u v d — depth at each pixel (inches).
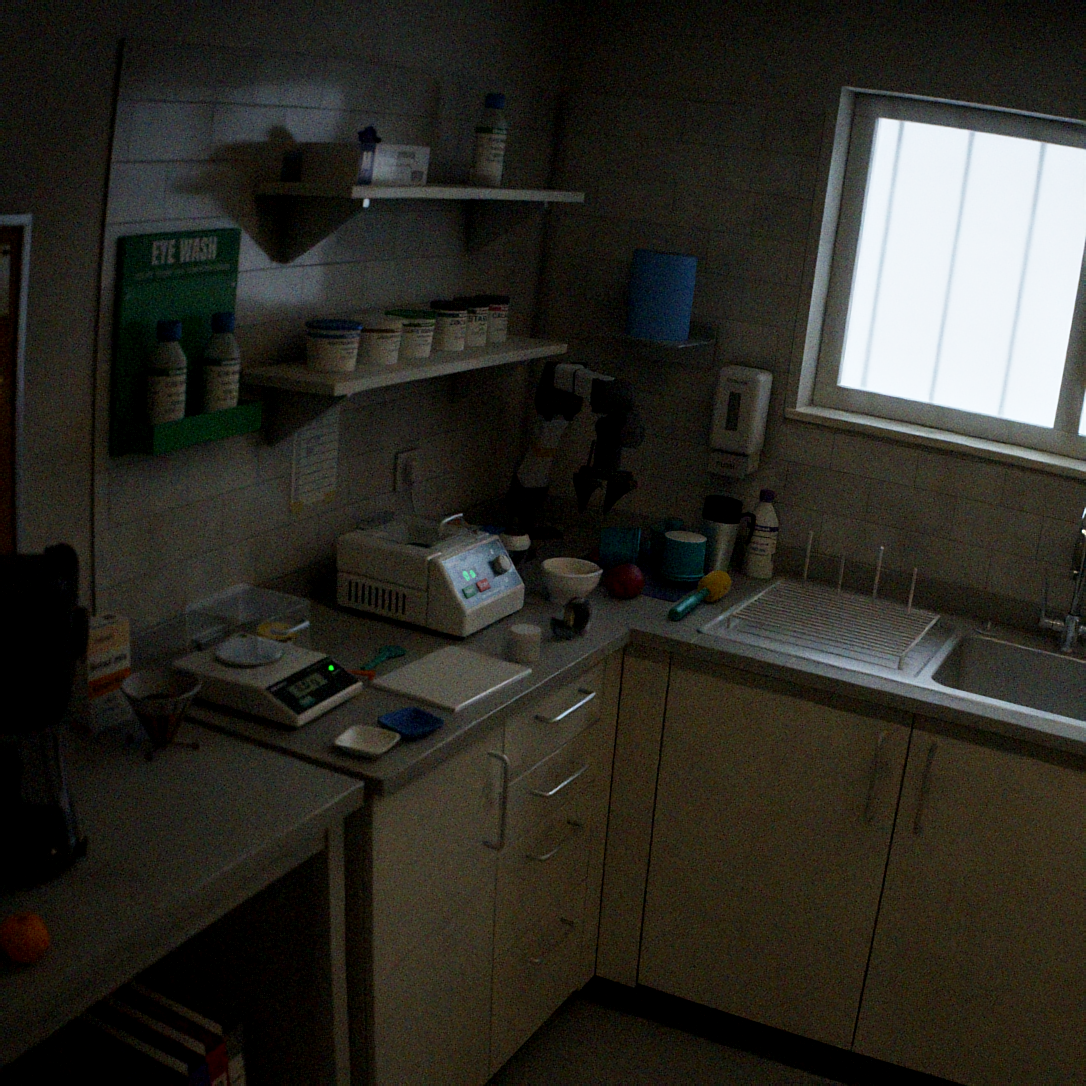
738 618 112.67
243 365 89.25
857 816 106.34
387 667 92.63
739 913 112.73
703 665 106.72
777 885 110.67
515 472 123.83
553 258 124.91
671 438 126.79
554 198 107.26
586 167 120.92
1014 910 104.37
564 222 123.39
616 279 123.55
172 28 71.35
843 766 105.42
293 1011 85.81
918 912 107.18
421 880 85.50
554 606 109.35
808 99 112.57
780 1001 114.13
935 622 115.38
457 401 117.48
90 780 70.94
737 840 110.60
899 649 107.44
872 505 122.42
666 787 111.28
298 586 102.49
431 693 88.45
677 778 110.67
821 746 105.51
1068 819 100.61
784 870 110.02
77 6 63.37
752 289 119.67
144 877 62.82
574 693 101.59
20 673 55.37
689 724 108.76
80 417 75.55
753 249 118.43
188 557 89.22
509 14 106.94
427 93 99.57
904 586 123.52
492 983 99.60
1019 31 104.70
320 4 83.83
